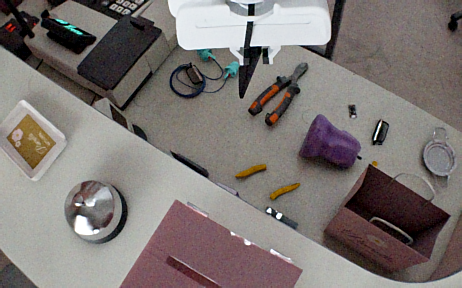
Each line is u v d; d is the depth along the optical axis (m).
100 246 0.483
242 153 0.846
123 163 0.528
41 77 0.599
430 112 1.686
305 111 0.877
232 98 0.901
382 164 0.815
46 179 0.525
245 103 0.894
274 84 0.884
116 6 0.955
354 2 1.972
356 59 1.822
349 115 0.865
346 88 0.895
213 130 0.872
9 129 0.561
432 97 1.717
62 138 0.548
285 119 0.872
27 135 0.552
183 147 0.860
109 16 0.950
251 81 0.917
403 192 0.606
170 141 0.868
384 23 1.906
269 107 0.886
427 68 1.783
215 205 0.497
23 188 0.522
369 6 1.957
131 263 0.472
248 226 0.484
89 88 0.911
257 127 0.868
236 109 0.889
